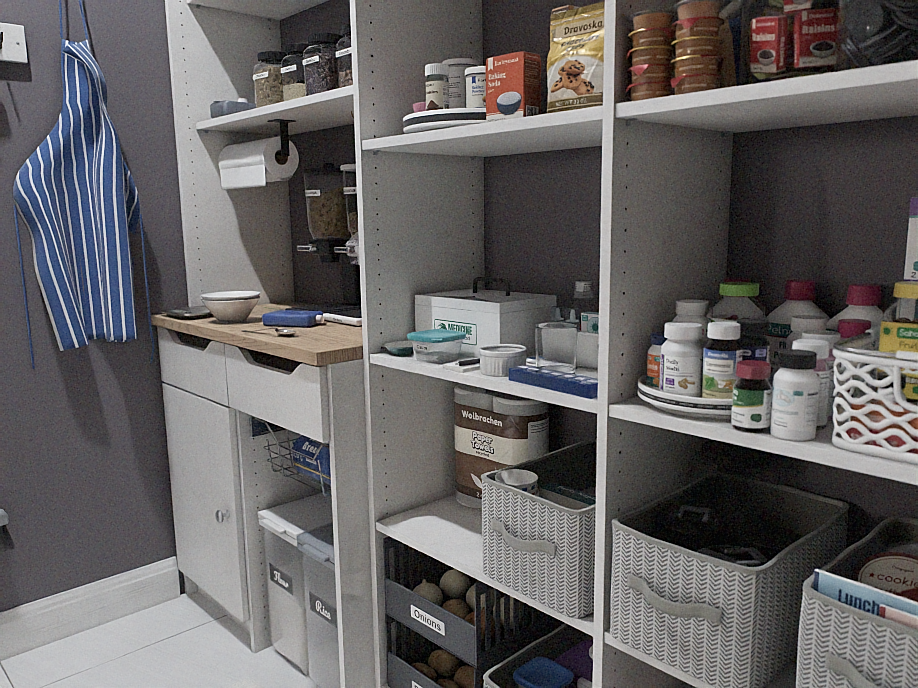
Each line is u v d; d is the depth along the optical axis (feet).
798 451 3.097
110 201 6.543
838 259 3.977
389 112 5.151
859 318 3.689
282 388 5.540
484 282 5.973
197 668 6.483
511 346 4.687
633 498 4.046
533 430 5.303
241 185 7.034
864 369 2.883
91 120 6.567
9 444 6.517
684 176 4.016
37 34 6.298
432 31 5.322
